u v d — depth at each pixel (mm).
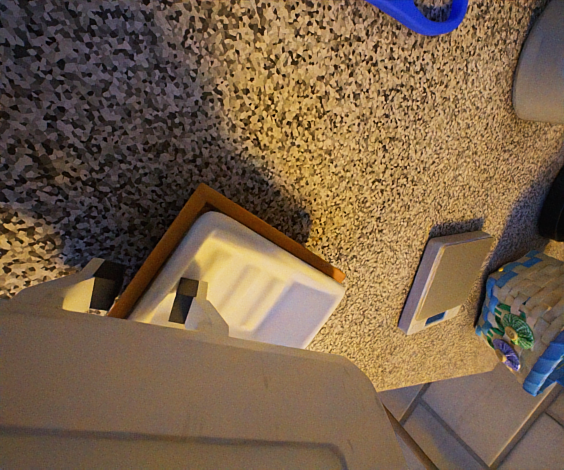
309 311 188
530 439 613
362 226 239
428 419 776
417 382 463
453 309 369
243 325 186
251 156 166
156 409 74
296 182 189
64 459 61
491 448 660
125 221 147
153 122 135
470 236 316
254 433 78
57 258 139
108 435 66
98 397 71
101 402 71
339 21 159
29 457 59
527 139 312
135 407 73
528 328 356
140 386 78
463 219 317
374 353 346
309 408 92
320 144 186
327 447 85
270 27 143
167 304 154
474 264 334
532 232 435
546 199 402
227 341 105
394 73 191
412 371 432
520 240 425
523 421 628
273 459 77
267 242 136
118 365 81
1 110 109
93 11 110
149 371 83
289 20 146
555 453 580
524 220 401
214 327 119
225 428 77
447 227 307
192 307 134
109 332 89
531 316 350
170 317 137
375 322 316
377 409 103
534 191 377
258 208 183
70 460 61
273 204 187
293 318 191
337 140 191
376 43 175
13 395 65
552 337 331
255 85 151
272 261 154
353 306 282
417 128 223
